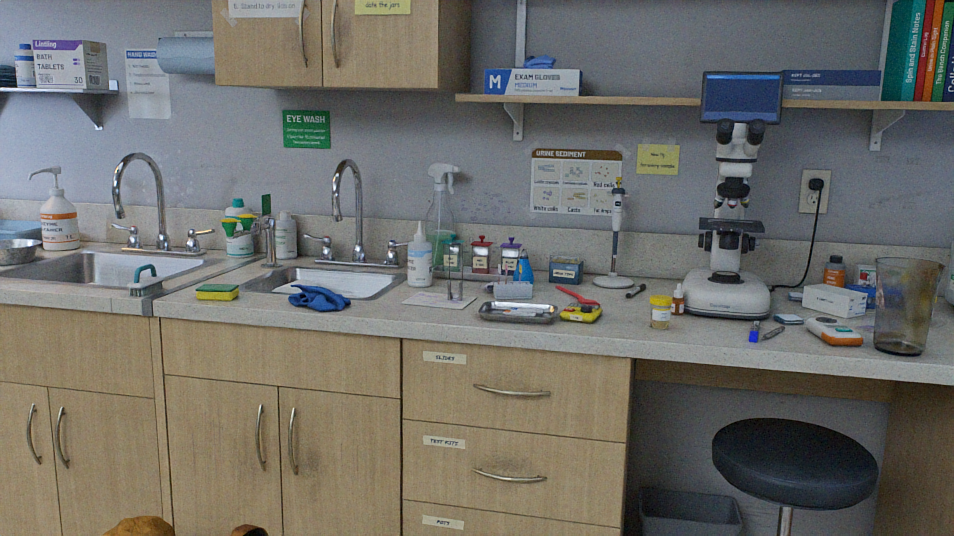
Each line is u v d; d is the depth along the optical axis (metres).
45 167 2.559
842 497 1.541
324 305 1.746
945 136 1.954
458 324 1.667
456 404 1.720
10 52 2.504
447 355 1.701
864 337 1.630
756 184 2.076
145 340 1.869
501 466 1.725
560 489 1.705
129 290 1.848
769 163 2.059
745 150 1.725
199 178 2.442
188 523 1.947
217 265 2.221
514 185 2.223
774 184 2.066
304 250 2.388
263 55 1.966
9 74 2.458
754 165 2.068
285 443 1.838
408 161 2.279
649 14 2.053
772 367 1.526
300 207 2.384
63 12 2.434
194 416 1.881
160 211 2.359
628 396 1.630
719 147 1.728
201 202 2.457
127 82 2.430
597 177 2.164
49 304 1.880
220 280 2.035
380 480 1.801
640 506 2.157
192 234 2.349
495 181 2.233
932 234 2.005
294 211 2.391
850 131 2.000
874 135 1.977
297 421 1.819
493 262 2.261
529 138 2.187
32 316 1.929
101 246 2.474
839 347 1.556
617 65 2.096
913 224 2.010
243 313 1.766
